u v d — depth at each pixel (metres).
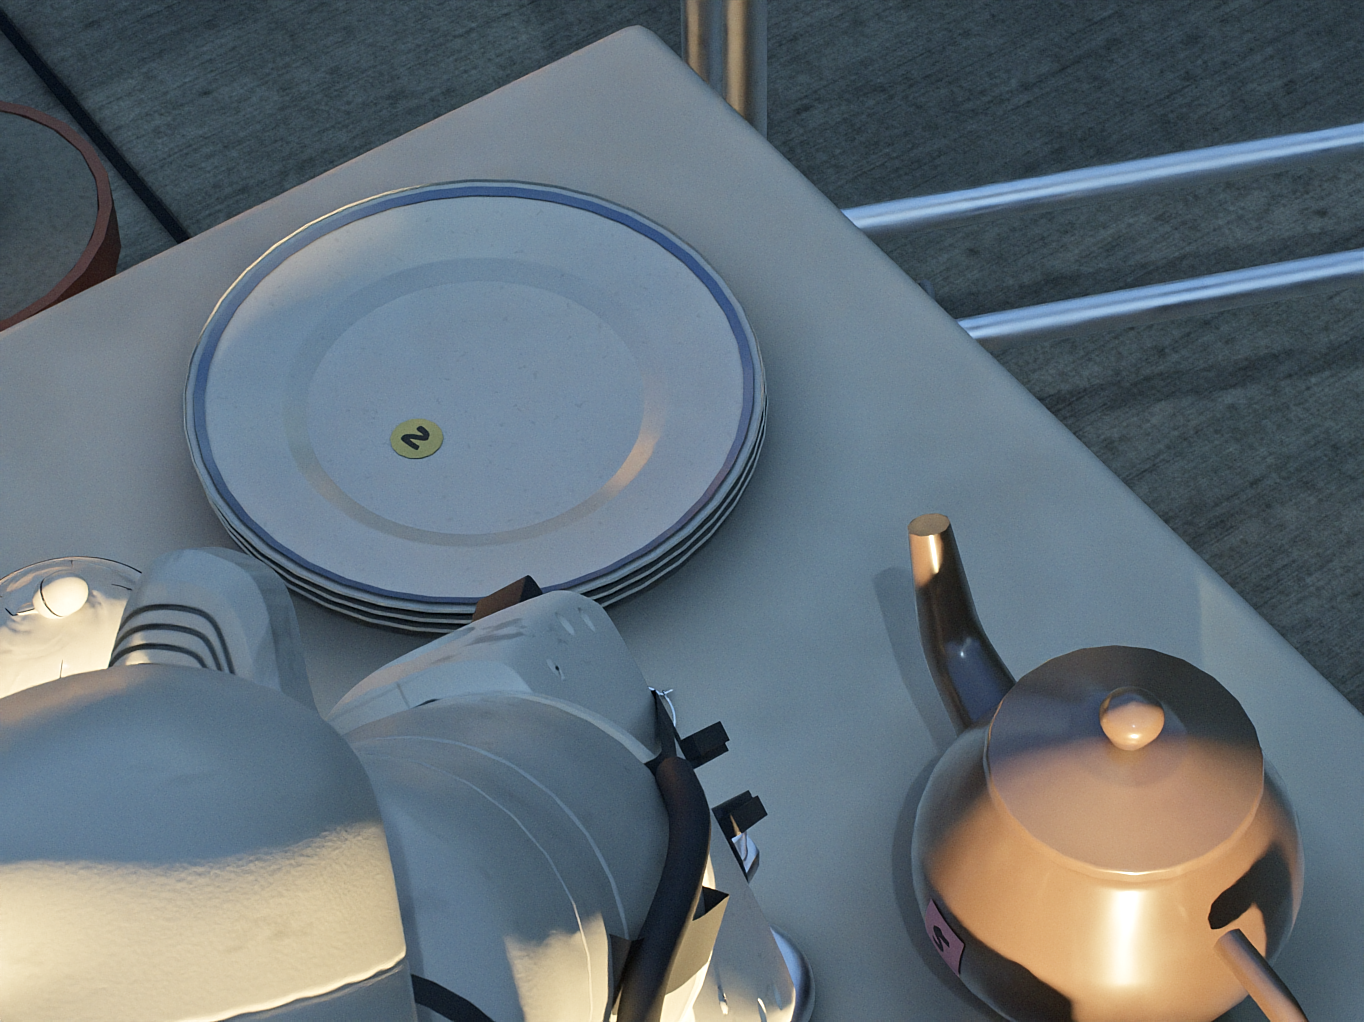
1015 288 2.340
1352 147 2.049
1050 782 1.017
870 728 1.184
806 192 1.369
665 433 1.251
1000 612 1.218
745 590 1.228
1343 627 2.129
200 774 0.335
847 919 1.130
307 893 0.338
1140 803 1.008
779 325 1.318
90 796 0.328
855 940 1.124
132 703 0.342
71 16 2.566
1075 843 1.006
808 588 1.228
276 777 0.341
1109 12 2.536
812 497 1.257
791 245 1.348
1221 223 2.379
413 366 1.283
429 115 2.476
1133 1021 1.033
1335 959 1.113
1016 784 1.021
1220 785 1.016
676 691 1.197
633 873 0.479
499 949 0.418
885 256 1.347
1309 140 2.045
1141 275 2.346
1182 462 2.227
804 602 1.223
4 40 2.549
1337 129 2.051
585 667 0.573
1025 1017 1.047
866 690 1.195
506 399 1.271
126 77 2.515
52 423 1.293
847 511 1.252
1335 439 2.237
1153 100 2.468
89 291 1.343
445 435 1.259
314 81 2.506
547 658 0.554
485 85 2.497
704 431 1.247
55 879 0.324
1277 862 1.040
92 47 2.540
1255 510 2.197
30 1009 0.324
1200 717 1.031
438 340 1.293
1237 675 1.195
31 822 0.325
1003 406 1.286
